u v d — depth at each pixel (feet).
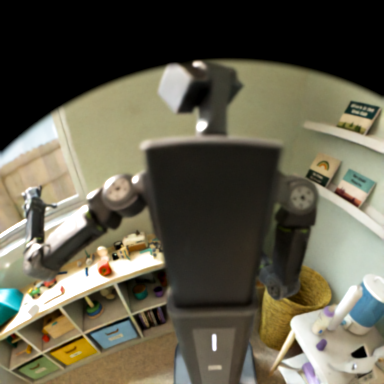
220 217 0.885
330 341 2.707
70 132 1.117
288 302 3.219
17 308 2.518
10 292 2.371
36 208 1.176
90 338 3.836
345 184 2.076
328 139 1.799
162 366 4.495
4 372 3.185
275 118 1.857
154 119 1.495
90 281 2.828
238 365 2.456
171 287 1.350
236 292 1.426
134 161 2.041
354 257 2.819
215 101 0.523
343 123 1.313
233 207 0.835
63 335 3.469
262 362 4.665
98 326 3.585
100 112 1.059
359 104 0.935
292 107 1.640
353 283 3.100
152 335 4.598
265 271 2.141
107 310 3.744
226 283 1.339
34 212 1.161
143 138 1.734
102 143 1.532
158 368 4.471
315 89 1.153
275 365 4.005
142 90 0.977
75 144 1.330
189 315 1.544
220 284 1.343
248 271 1.250
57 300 2.657
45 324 3.082
